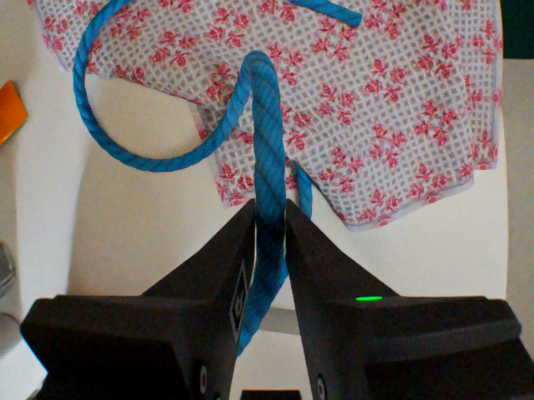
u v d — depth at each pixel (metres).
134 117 0.262
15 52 0.251
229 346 0.085
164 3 0.244
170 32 0.238
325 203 0.274
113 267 0.284
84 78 0.242
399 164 0.265
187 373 0.052
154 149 0.266
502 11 0.430
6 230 0.279
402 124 0.261
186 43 0.236
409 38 0.245
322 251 0.090
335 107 0.253
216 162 0.266
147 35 0.236
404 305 0.050
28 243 0.281
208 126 0.261
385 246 0.281
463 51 0.252
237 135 0.262
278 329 0.259
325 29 0.249
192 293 0.071
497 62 0.253
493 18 0.247
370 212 0.265
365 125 0.258
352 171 0.247
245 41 0.249
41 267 0.285
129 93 0.259
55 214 0.276
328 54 0.253
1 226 0.278
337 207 0.263
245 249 0.100
